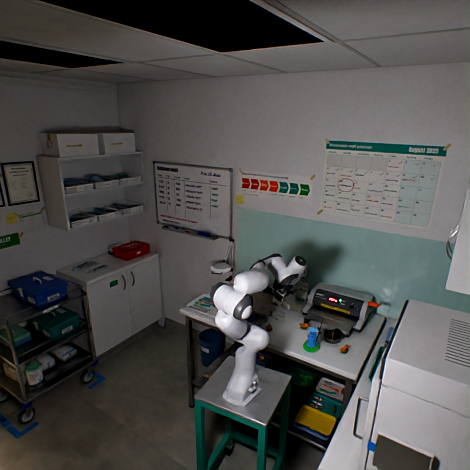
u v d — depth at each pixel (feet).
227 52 5.544
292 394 8.502
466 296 7.069
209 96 9.072
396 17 3.651
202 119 9.384
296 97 7.857
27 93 8.732
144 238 11.993
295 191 8.486
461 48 5.054
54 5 3.391
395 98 6.817
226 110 8.914
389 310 8.013
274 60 6.319
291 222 8.756
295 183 8.431
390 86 6.807
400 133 6.934
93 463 7.642
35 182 9.262
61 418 8.776
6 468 7.502
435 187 6.858
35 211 9.447
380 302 8.074
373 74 6.909
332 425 7.452
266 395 6.103
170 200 10.794
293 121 8.045
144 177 11.184
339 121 7.498
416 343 4.042
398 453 3.960
